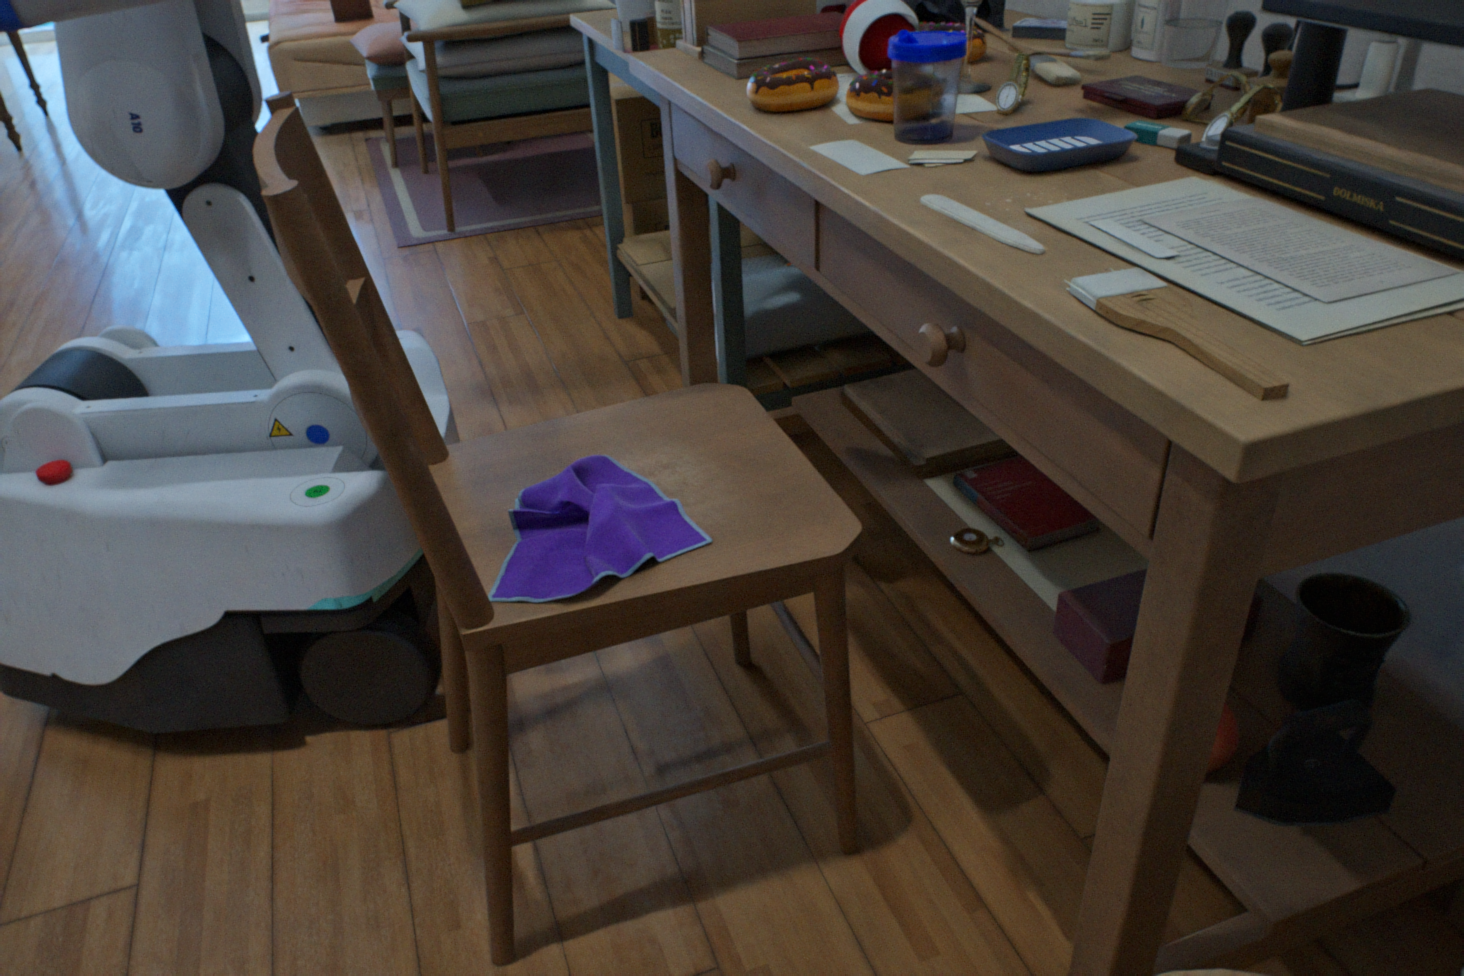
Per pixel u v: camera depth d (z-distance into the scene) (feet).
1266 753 3.519
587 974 3.854
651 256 7.914
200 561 4.382
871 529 6.115
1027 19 4.952
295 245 2.481
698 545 3.473
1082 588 4.160
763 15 4.845
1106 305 2.243
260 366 5.080
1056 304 2.344
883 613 5.480
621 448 4.032
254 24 22.988
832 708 3.839
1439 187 2.464
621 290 8.671
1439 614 3.998
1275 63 3.318
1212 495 2.082
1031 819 4.344
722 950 3.910
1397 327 2.171
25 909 4.198
